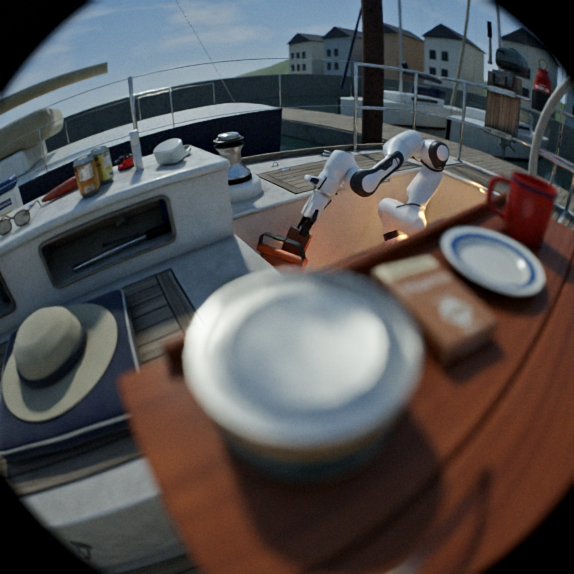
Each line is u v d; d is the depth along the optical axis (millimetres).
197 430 179
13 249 570
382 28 3926
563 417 151
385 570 101
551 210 314
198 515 132
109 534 372
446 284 256
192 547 115
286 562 111
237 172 1208
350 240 1574
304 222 1231
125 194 712
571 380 175
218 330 174
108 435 439
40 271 652
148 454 162
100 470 381
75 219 663
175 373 217
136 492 361
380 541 117
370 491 143
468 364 210
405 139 1106
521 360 206
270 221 1236
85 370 481
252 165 1647
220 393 140
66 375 462
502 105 1388
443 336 208
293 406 133
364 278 304
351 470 155
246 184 1219
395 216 1241
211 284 788
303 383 144
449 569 92
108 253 847
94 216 695
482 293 278
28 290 645
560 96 465
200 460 162
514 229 360
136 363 526
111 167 775
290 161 1685
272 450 126
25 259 607
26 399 404
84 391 447
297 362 155
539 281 265
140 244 908
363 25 3972
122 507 336
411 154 1135
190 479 151
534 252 342
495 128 1519
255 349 163
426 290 251
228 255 896
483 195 1453
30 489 303
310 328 174
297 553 115
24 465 339
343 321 177
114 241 930
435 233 359
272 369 152
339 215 1440
